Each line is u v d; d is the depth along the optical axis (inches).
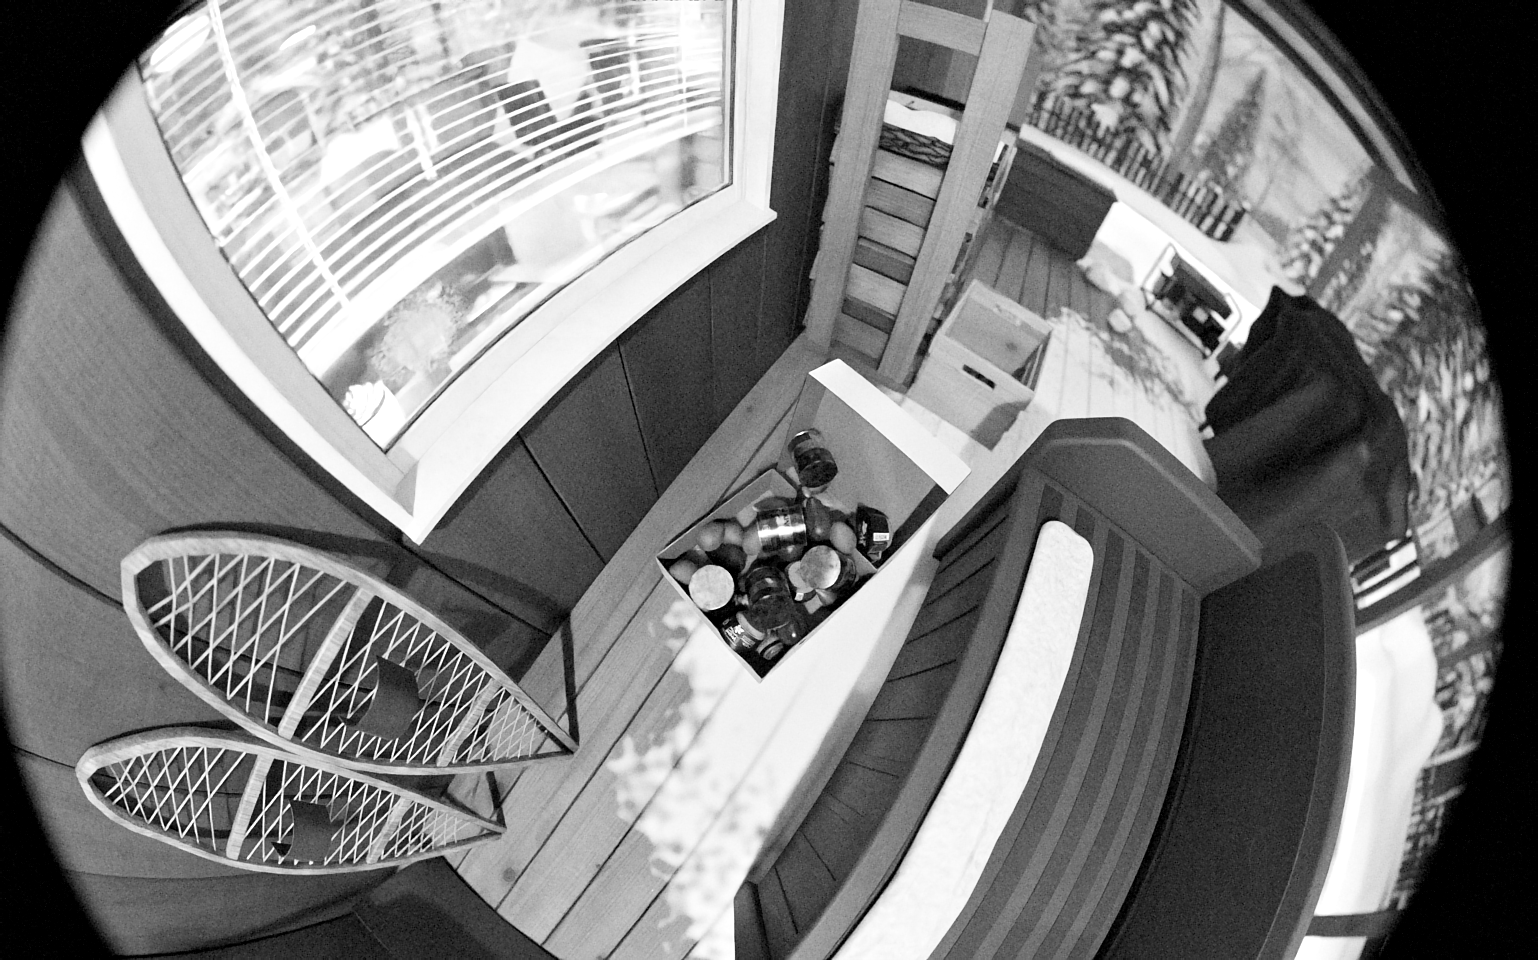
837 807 26.35
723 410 49.08
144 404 4.08
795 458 40.21
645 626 40.14
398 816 19.65
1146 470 20.65
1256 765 10.72
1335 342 18.70
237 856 7.89
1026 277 71.18
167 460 5.59
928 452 30.98
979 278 68.34
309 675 13.23
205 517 7.75
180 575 6.91
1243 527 18.23
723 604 35.00
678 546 40.52
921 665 29.43
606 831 31.82
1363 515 16.57
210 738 7.97
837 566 35.94
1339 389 17.85
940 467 30.40
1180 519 20.79
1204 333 65.06
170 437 5.50
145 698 4.83
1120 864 14.93
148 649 5.00
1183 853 12.27
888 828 17.40
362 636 17.91
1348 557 20.28
